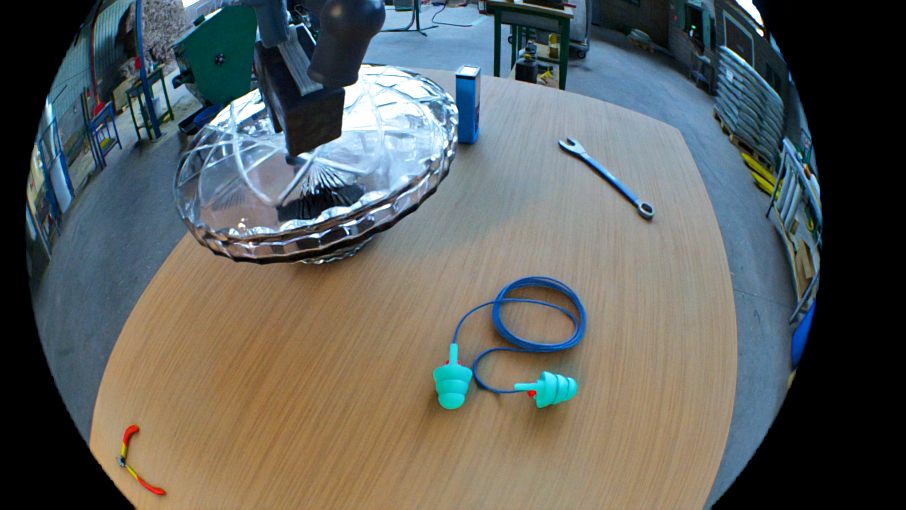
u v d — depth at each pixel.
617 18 6.034
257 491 0.186
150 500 0.106
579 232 0.385
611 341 0.283
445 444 0.233
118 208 1.986
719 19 2.316
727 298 0.283
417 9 4.241
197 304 0.331
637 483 0.165
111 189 2.274
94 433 0.126
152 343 0.284
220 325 0.313
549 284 0.330
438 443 0.234
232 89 2.723
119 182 2.335
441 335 0.306
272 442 0.227
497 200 0.430
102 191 2.306
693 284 0.311
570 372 0.267
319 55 0.078
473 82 0.449
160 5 5.437
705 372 0.226
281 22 0.107
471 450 0.227
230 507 0.162
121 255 1.572
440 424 0.246
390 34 4.455
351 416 0.252
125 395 0.217
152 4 5.011
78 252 1.614
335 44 0.075
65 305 1.147
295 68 0.139
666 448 0.182
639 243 0.366
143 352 0.272
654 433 0.200
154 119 2.687
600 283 0.332
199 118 2.386
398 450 0.230
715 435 0.158
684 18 3.904
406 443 0.235
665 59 4.872
